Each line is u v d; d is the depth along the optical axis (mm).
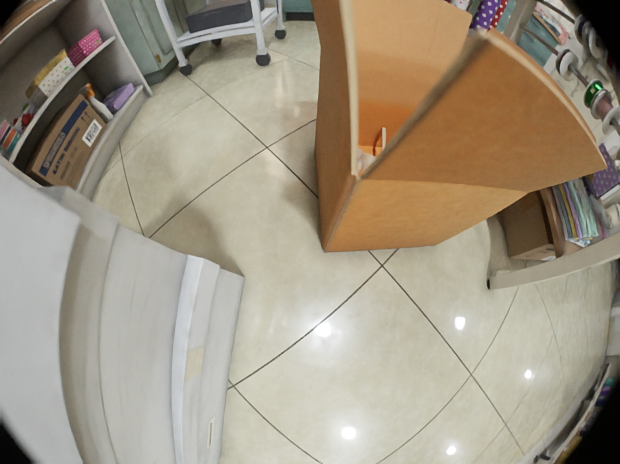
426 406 314
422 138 95
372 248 445
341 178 223
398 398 334
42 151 272
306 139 580
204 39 599
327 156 317
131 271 143
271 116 621
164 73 784
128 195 539
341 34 73
